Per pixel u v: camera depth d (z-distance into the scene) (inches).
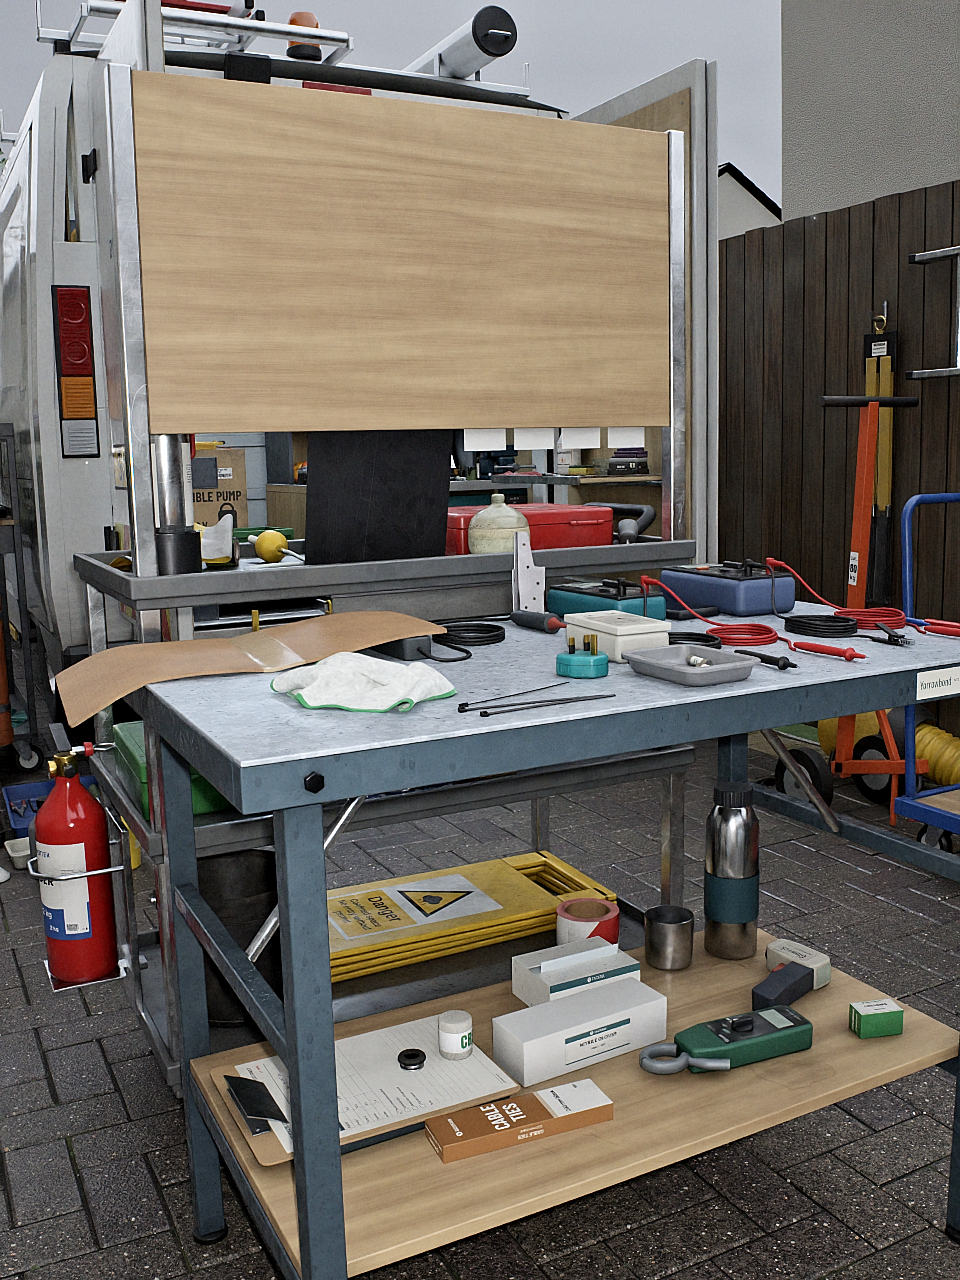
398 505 68.81
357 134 62.42
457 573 67.90
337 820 50.44
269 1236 46.46
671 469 74.54
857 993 63.77
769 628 56.53
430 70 170.06
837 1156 66.67
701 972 67.05
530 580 64.55
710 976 66.49
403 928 79.59
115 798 70.24
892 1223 60.37
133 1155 68.43
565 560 71.14
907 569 111.01
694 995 64.22
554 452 170.10
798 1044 57.54
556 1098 52.65
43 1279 57.44
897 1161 65.74
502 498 72.51
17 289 156.80
